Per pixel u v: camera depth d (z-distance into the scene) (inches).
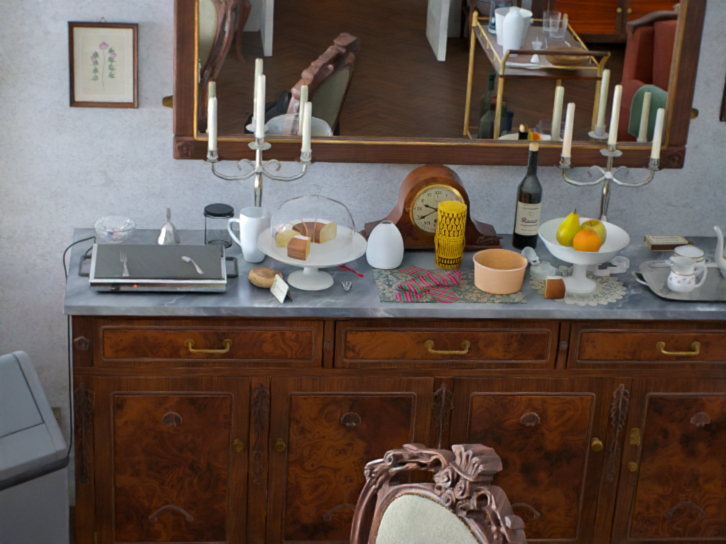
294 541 189.19
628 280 186.84
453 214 183.67
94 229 191.05
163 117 186.96
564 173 190.61
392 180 193.04
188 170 189.92
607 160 190.68
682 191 197.48
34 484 166.55
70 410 194.70
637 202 197.47
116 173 189.17
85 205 190.41
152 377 178.62
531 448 187.14
